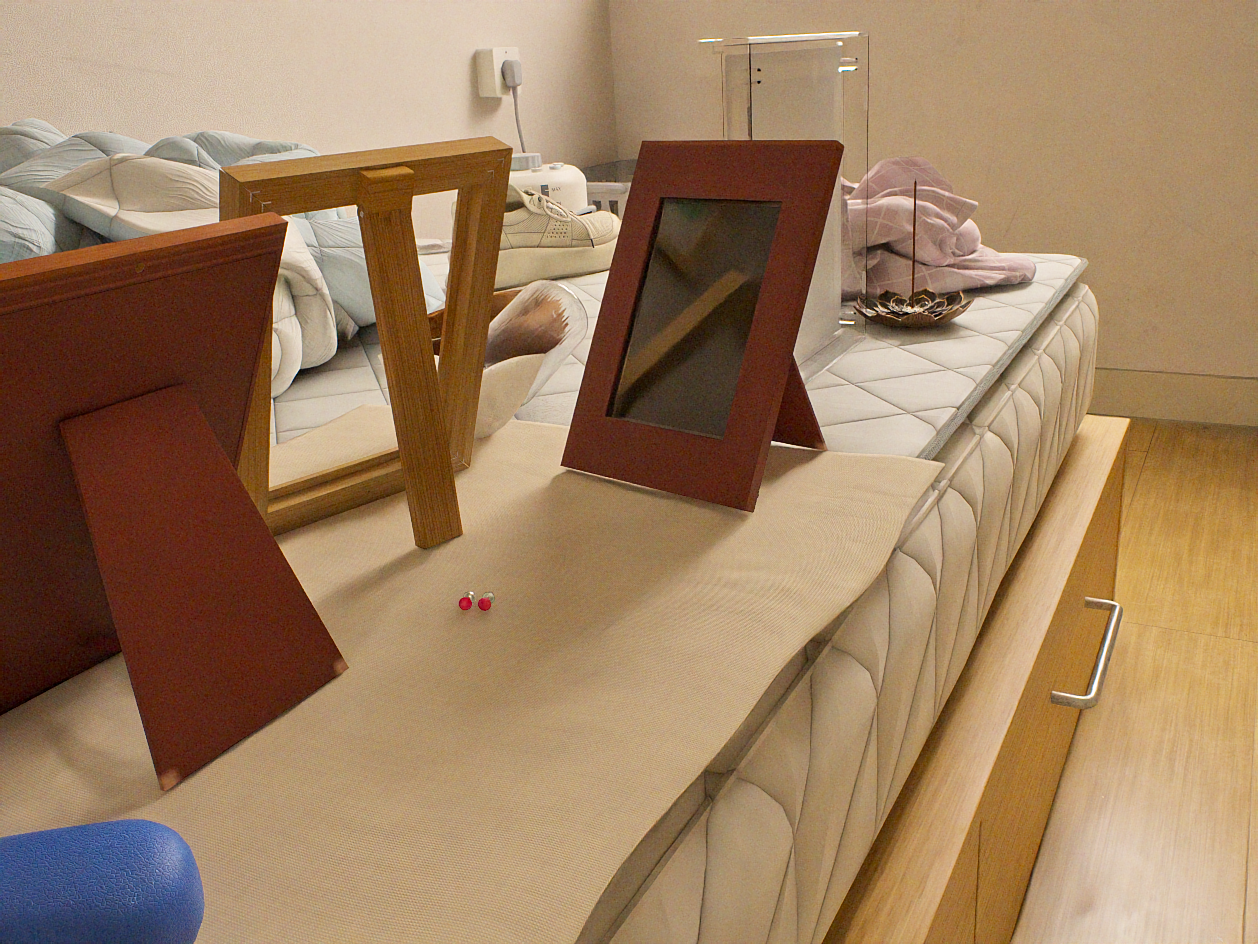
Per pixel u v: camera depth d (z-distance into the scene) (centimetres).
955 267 121.6
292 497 67.4
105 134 111.8
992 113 222.0
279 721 48.0
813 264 66.4
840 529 63.1
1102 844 109.7
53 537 46.4
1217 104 204.5
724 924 44.5
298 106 174.5
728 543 62.6
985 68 220.0
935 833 70.6
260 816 42.0
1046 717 100.8
